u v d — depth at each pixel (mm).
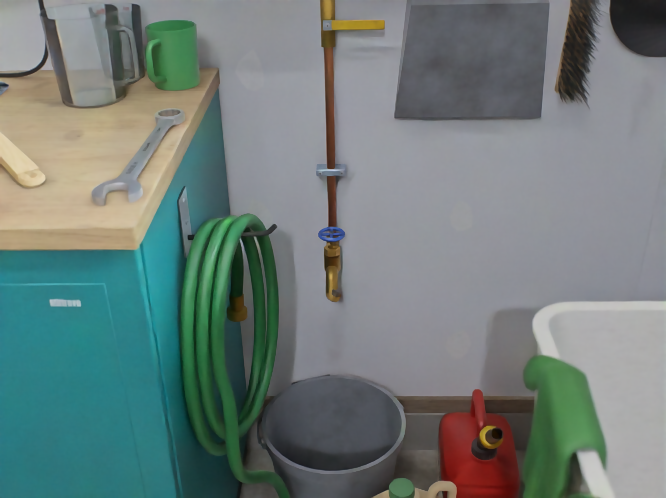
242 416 1293
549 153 1430
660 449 820
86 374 947
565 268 1551
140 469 1026
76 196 901
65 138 1069
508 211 1491
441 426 1666
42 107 1189
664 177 1447
